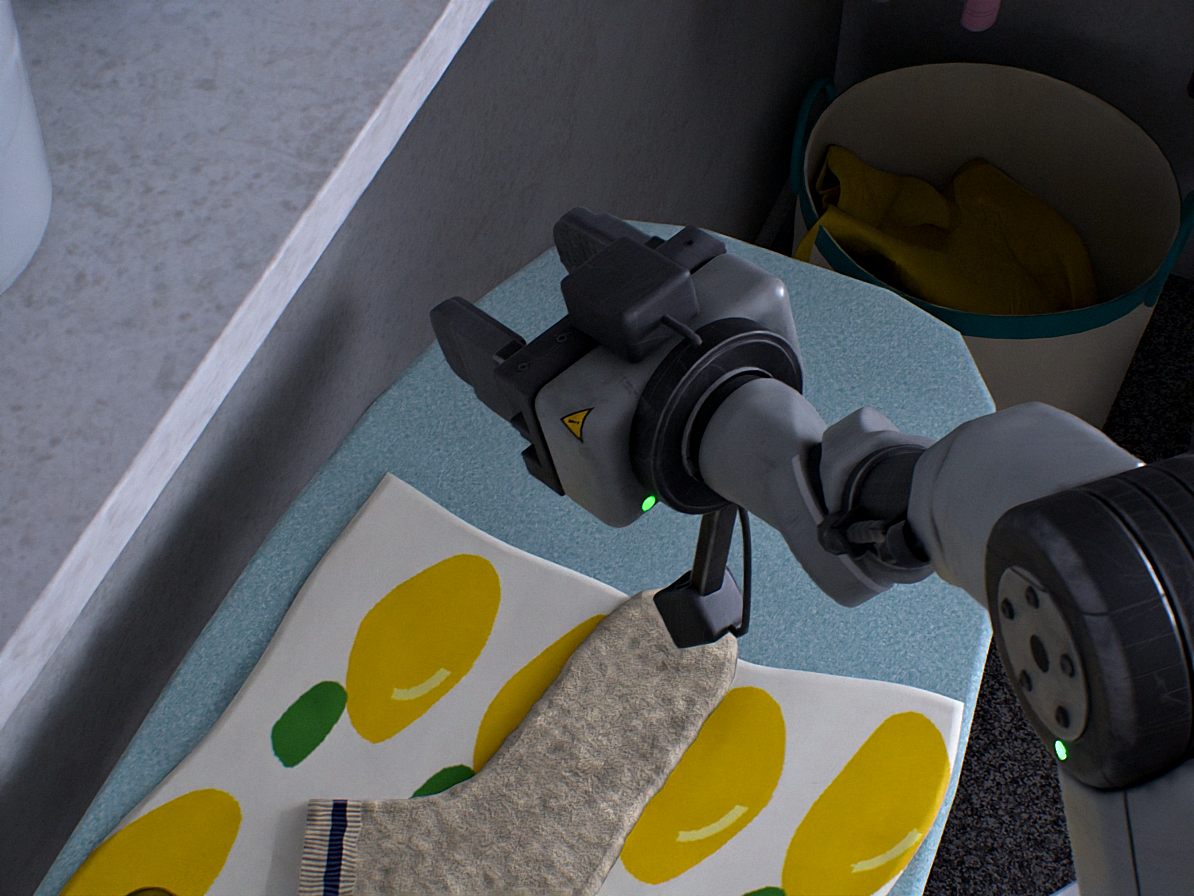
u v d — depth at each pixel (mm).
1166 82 1973
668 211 1688
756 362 677
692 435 670
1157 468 440
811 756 887
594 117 1402
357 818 867
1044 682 442
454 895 848
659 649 910
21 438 479
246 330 506
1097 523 423
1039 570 429
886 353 1011
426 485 970
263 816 874
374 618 928
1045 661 437
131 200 520
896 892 853
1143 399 2068
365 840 862
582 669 906
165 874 860
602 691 900
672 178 1663
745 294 688
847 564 623
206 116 536
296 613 929
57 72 545
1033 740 1856
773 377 687
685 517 958
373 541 951
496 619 927
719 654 908
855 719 896
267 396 1039
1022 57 2026
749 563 715
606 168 1473
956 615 927
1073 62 2003
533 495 966
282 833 870
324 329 1080
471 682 909
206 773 885
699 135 1698
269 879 858
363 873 853
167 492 967
